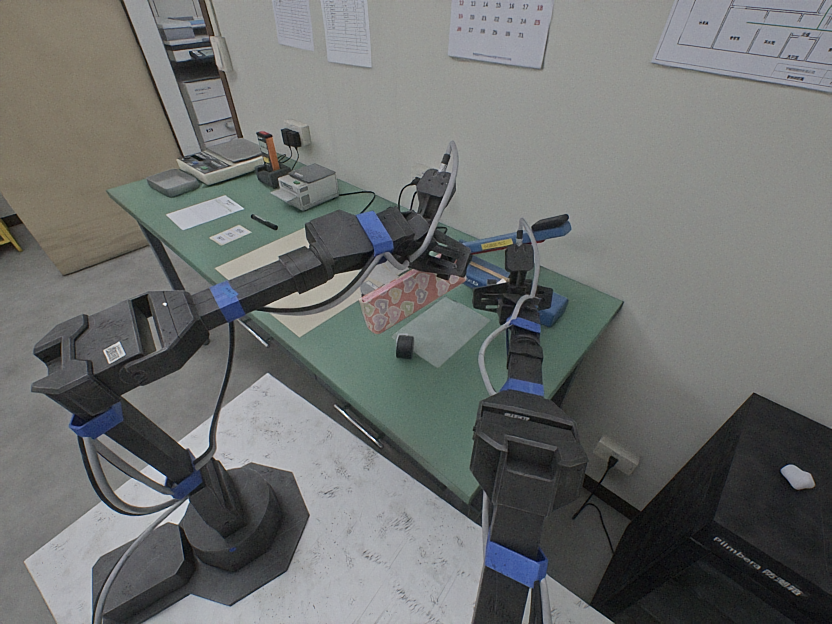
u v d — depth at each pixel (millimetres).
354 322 931
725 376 924
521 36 855
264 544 602
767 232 738
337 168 1547
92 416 371
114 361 334
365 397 770
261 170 1500
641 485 1284
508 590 341
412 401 763
